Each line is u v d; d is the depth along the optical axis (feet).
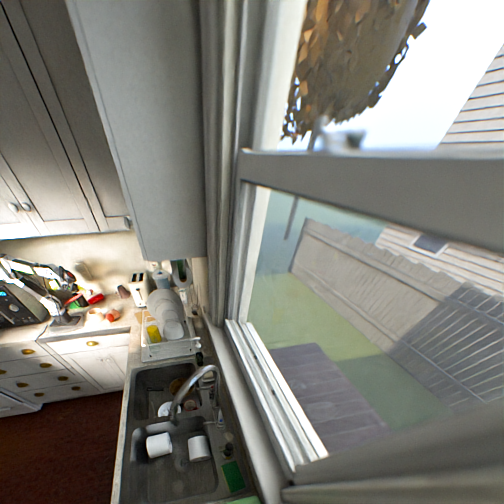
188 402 3.370
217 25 1.095
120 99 1.423
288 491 1.386
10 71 2.072
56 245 4.074
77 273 4.606
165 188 1.872
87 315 4.514
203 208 2.063
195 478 2.794
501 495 0.352
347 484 0.775
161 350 3.651
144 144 1.621
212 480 2.773
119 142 1.585
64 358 4.672
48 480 4.925
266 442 1.805
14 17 1.853
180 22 1.239
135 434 2.656
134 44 1.267
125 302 4.874
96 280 4.828
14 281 3.346
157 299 3.461
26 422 6.011
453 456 0.489
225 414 2.739
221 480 2.192
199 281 4.117
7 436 5.722
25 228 3.122
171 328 3.323
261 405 1.914
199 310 4.561
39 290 3.632
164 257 2.389
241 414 2.002
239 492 2.112
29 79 2.118
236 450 2.408
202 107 1.527
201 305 4.576
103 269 4.650
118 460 2.366
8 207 2.903
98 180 2.863
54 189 2.848
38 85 2.157
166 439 2.785
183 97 1.471
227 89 1.227
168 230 2.163
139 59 1.312
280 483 1.582
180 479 2.790
